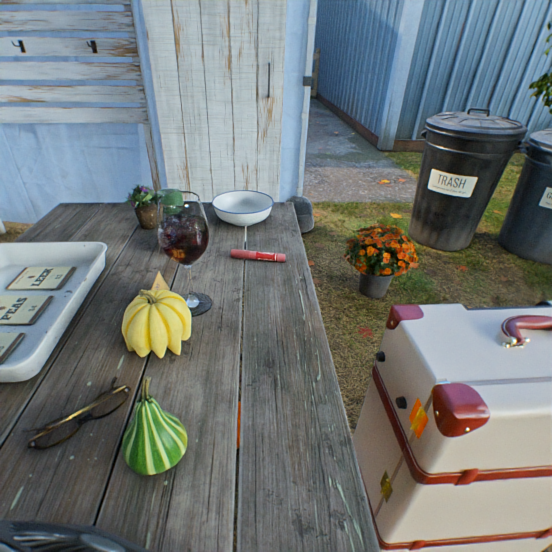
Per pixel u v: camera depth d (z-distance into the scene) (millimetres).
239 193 1036
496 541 783
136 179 2433
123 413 472
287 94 2152
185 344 584
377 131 4822
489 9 3808
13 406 476
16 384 507
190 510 373
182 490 390
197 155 1840
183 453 403
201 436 446
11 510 369
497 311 671
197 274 761
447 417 493
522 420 496
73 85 1985
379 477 760
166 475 404
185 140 1795
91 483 394
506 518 714
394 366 674
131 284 726
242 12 1494
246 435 448
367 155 4490
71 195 2498
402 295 1960
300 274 767
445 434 507
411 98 4311
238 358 560
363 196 3252
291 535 355
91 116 2077
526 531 770
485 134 1902
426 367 555
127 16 1806
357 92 5710
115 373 529
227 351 572
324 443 441
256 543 349
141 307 529
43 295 676
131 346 554
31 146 2291
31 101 2019
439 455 540
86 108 2051
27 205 2525
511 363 559
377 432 768
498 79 4206
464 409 485
